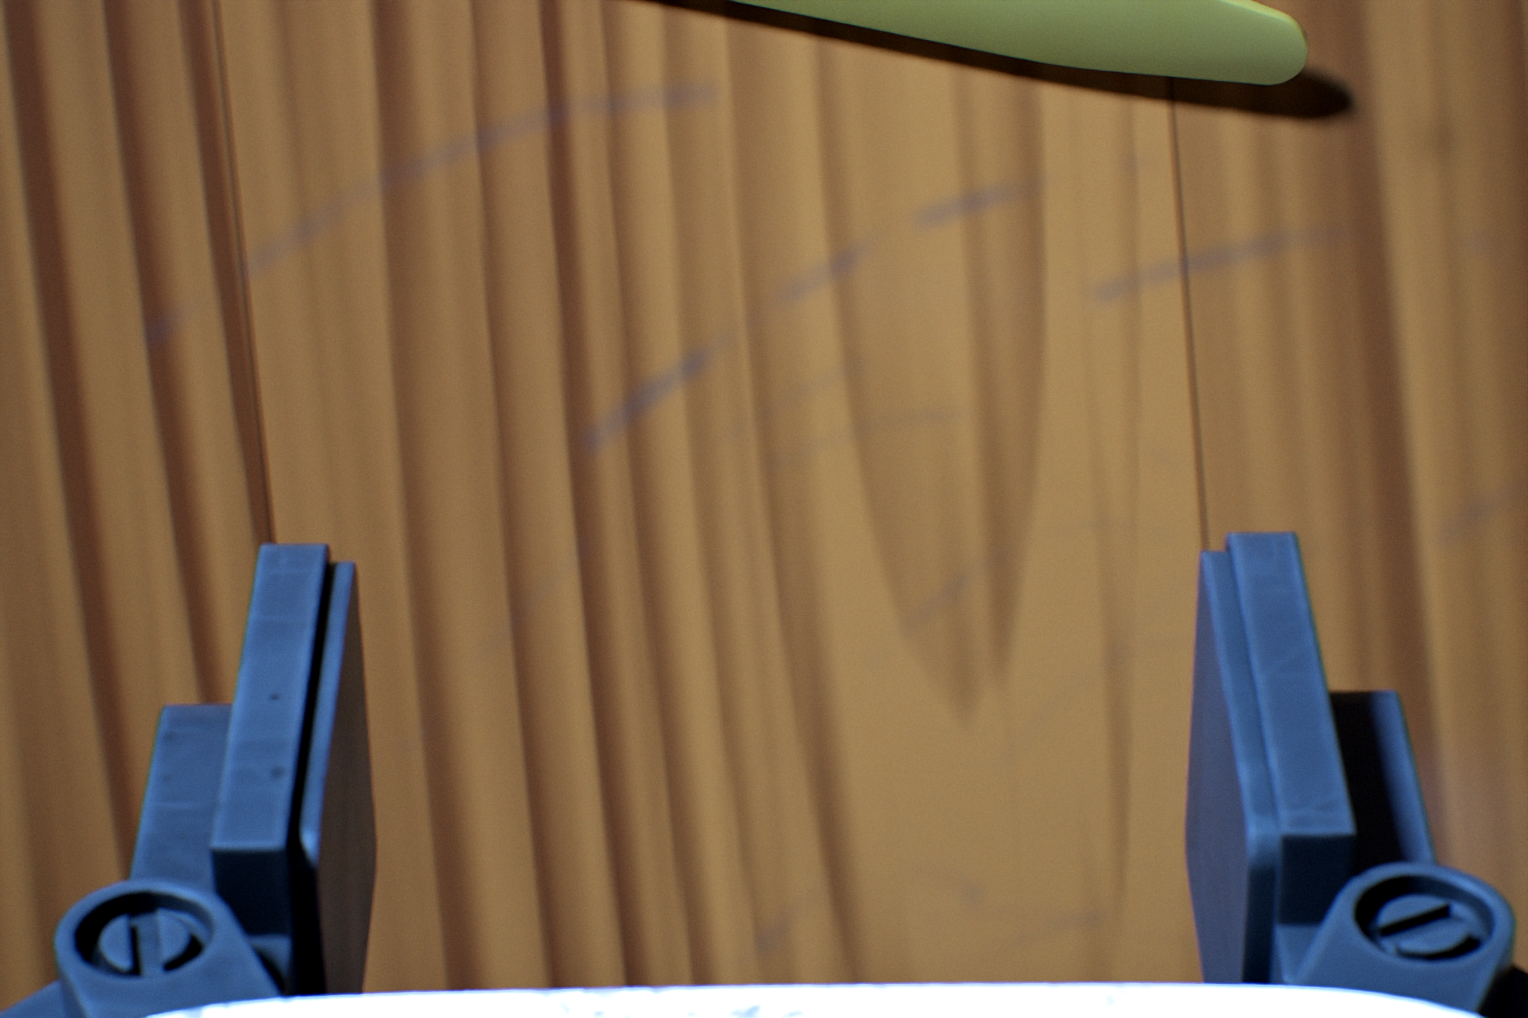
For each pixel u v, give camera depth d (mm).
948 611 511
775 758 514
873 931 516
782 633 512
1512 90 498
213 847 294
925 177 504
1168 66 496
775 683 513
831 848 515
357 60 507
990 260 505
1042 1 494
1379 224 501
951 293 506
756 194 506
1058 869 514
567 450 511
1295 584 319
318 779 302
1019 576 509
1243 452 506
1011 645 511
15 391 515
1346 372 504
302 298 511
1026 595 510
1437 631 507
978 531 509
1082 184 503
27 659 519
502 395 511
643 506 512
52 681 520
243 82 509
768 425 509
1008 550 509
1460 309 502
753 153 505
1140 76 501
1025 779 513
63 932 290
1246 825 298
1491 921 291
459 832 518
